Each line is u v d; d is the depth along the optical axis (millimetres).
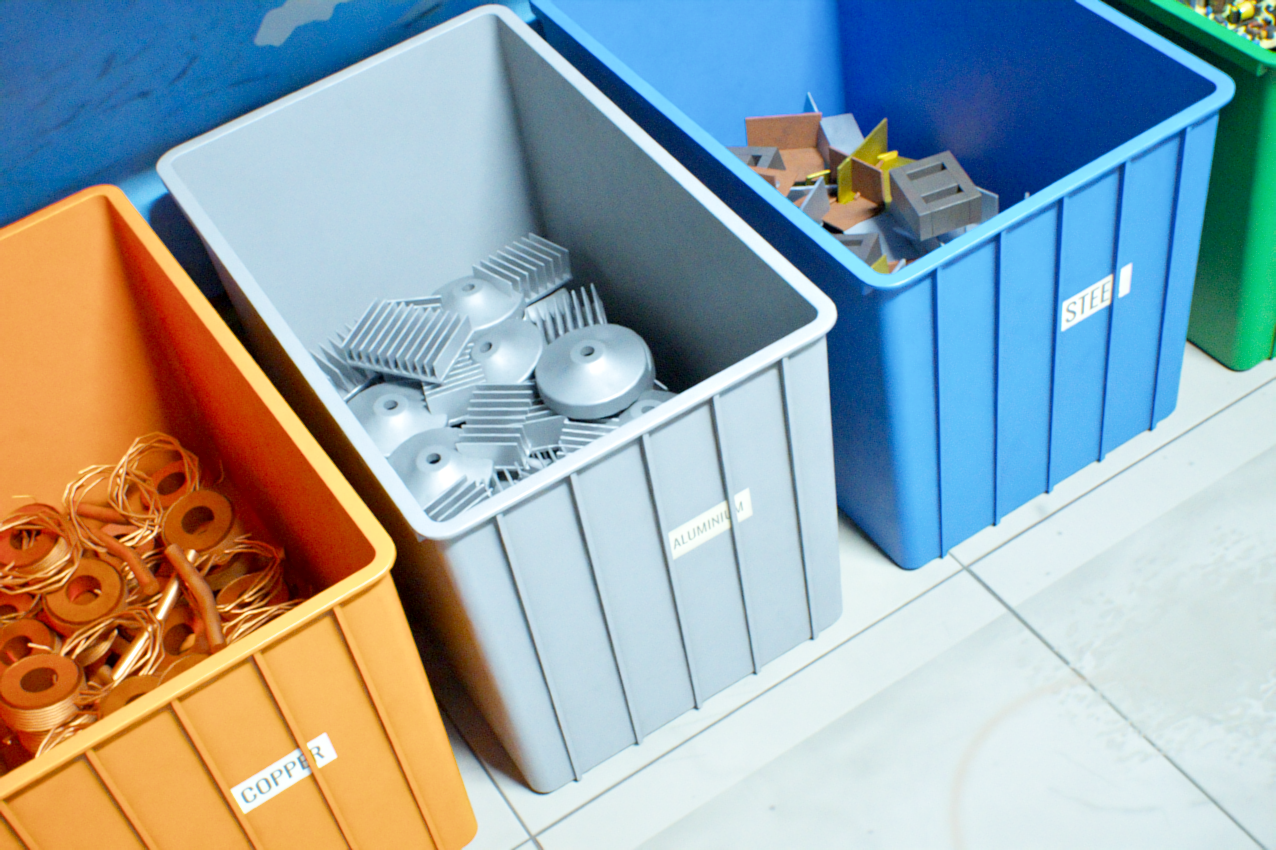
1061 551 1447
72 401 1510
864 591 1451
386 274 1605
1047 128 1496
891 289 1220
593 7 1563
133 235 1392
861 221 1606
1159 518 1454
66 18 1394
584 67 1500
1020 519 1476
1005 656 1388
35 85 1412
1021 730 1342
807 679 1401
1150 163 1290
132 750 1087
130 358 1517
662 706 1372
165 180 1415
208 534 1422
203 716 1104
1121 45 1364
